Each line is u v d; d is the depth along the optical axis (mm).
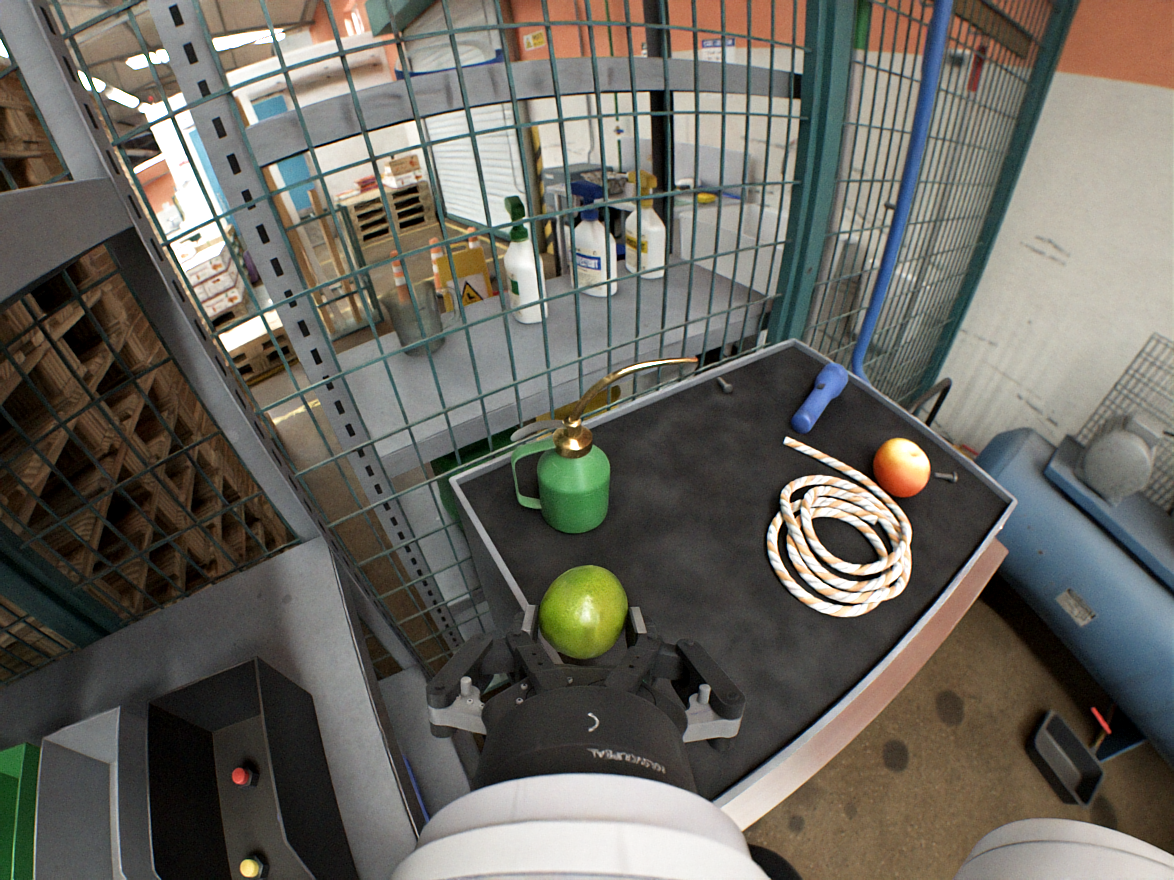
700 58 1355
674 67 356
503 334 786
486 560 544
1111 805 452
